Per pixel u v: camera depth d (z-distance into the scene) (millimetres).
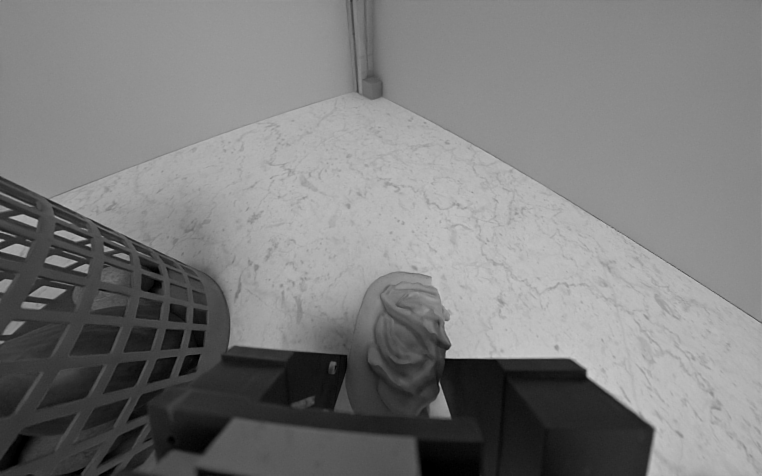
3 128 191
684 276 186
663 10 122
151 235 214
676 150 153
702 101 130
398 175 272
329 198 246
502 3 191
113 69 216
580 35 162
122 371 86
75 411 63
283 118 374
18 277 56
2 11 150
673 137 151
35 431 69
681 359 143
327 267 193
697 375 136
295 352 59
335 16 321
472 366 68
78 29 182
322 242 209
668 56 132
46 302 139
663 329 157
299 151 306
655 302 171
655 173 171
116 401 84
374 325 135
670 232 182
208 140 332
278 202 243
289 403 54
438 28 257
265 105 357
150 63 232
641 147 170
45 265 130
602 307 169
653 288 179
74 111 217
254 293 177
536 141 242
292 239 211
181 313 160
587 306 170
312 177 270
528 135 246
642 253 202
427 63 301
